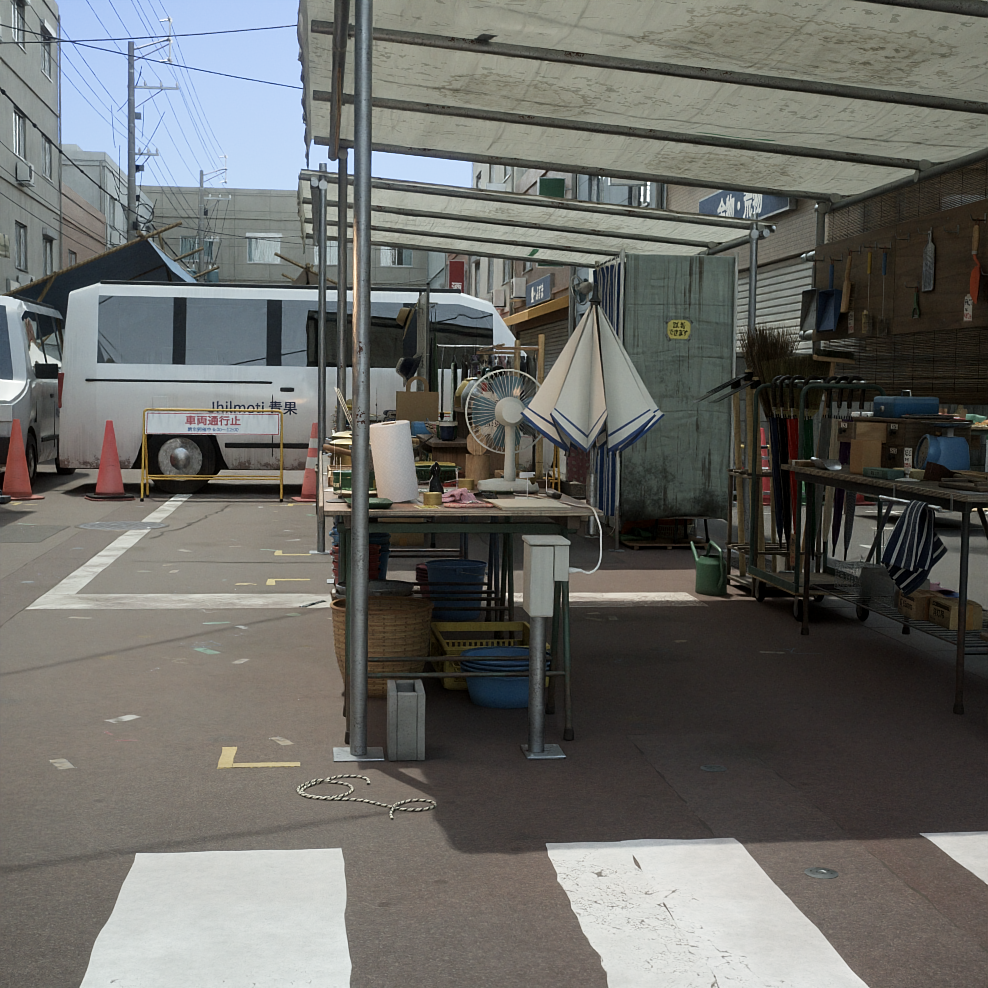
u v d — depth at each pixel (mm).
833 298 7191
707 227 9303
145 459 12823
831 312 7168
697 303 9099
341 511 4027
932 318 6090
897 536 4686
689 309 9093
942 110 5414
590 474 4398
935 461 5449
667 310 9080
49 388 14457
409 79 5608
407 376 11526
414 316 13602
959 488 4657
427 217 10163
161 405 13223
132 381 13182
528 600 3967
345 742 4122
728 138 6393
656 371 9099
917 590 5247
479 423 4809
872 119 5564
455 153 7370
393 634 4678
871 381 7148
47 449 14324
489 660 4459
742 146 6397
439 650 5107
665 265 9055
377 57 5341
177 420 12643
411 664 4735
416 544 9307
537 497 4550
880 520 6395
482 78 5474
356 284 3876
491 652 4828
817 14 4299
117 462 12602
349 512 4030
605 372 4345
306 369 13403
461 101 5960
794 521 6681
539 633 3998
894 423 5741
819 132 5883
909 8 4189
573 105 5749
